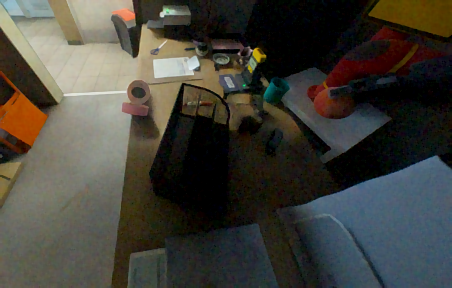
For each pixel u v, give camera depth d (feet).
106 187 3.841
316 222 1.108
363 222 0.838
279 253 1.275
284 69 5.593
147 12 3.728
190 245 1.124
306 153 1.852
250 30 4.387
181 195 1.273
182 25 3.334
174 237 1.148
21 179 3.862
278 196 1.543
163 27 3.397
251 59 2.341
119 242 1.270
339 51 5.305
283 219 1.404
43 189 3.748
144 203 1.451
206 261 1.075
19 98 4.185
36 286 2.783
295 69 5.660
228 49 3.071
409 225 0.679
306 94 3.030
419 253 0.652
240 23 4.196
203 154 1.545
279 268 1.219
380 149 4.455
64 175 3.968
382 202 0.763
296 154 1.838
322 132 2.519
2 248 3.070
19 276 2.849
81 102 5.507
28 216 3.407
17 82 4.630
